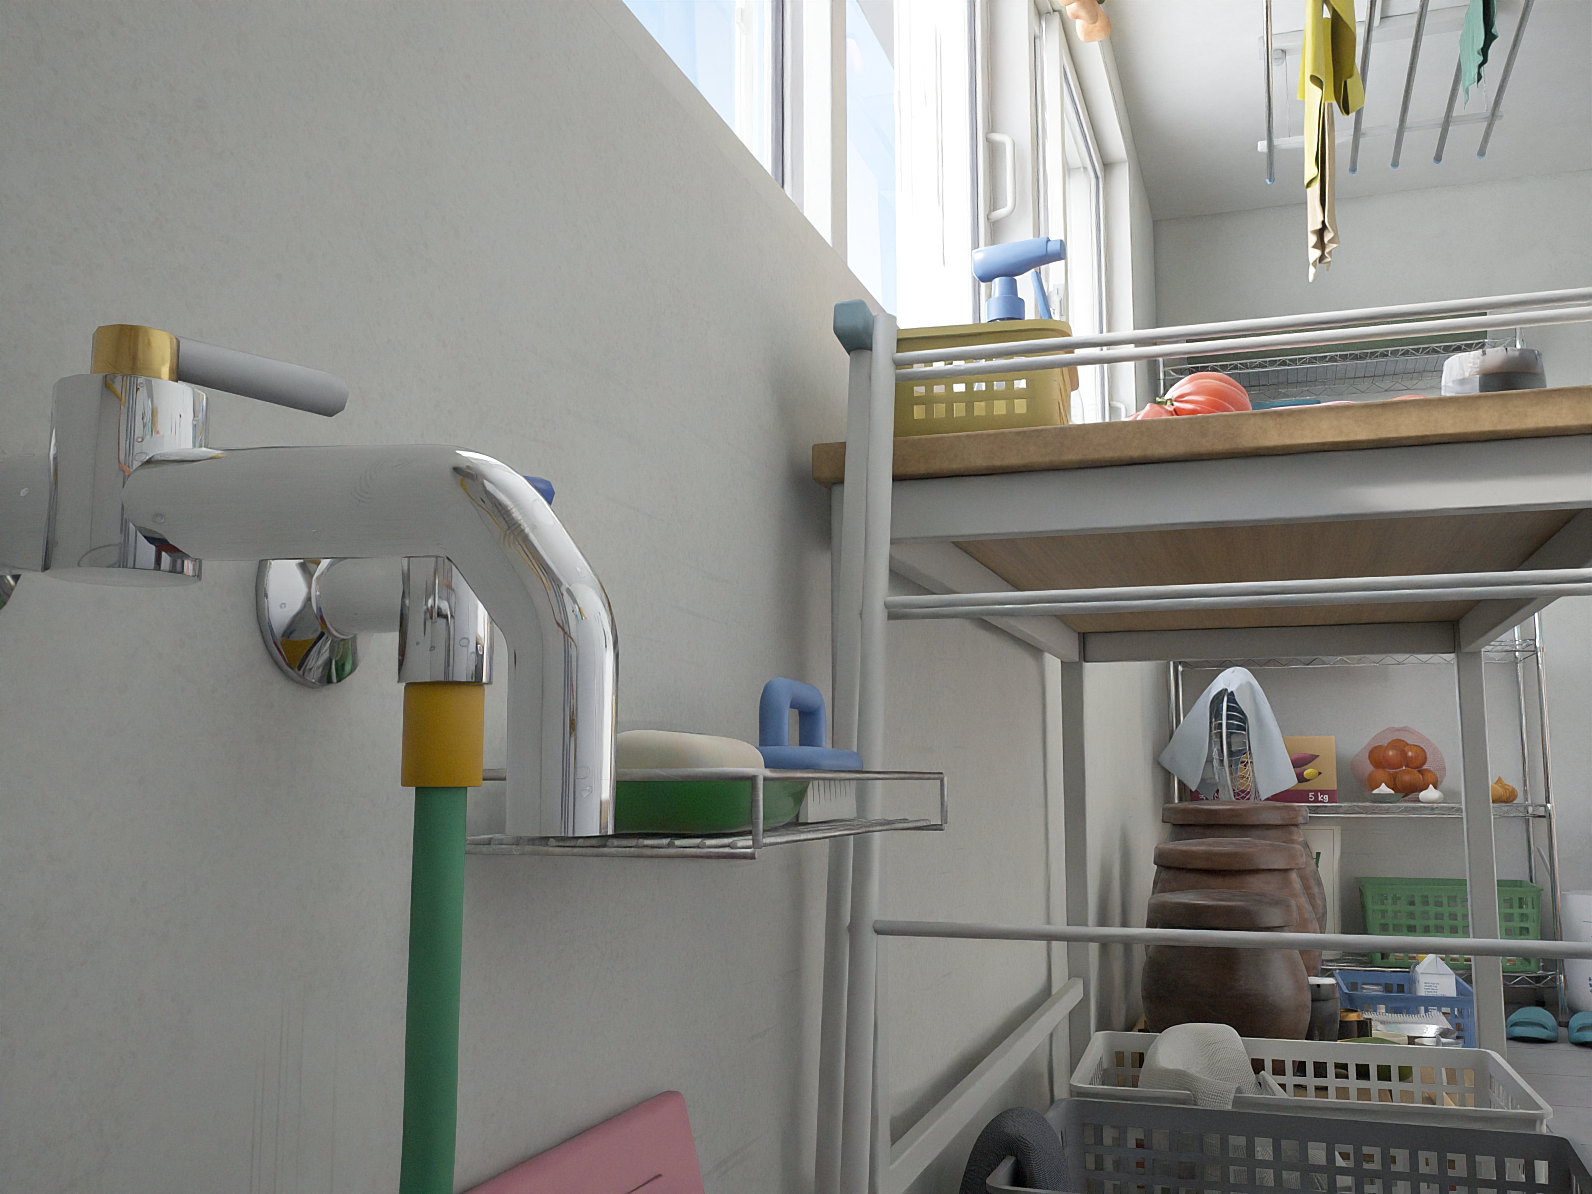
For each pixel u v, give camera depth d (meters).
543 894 0.620
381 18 0.531
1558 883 3.464
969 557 1.266
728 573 0.846
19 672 0.367
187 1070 0.417
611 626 0.280
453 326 0.570
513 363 0.614
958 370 0.926
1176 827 2.763
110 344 0.316
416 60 0.552
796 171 1.328
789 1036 0.916
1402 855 3.921
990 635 1.612
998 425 0.945
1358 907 3.940
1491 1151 1.290
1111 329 3.559
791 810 0.615
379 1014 0.506
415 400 0.542
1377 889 3.601
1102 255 3.535
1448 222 4.075
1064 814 1.919
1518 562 1.318
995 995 1.557
